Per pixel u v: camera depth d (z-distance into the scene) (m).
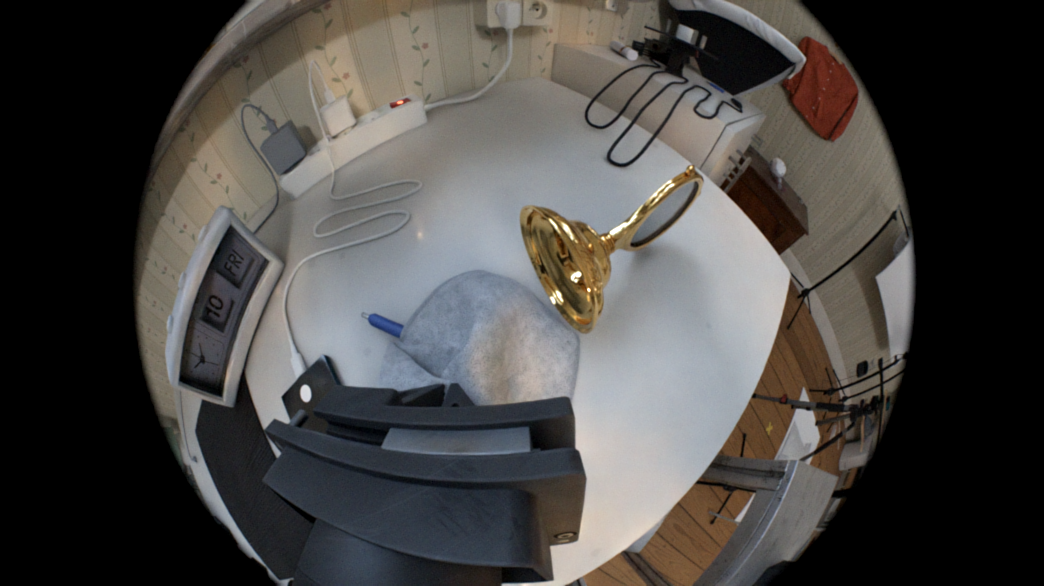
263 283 0.149
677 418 0.136
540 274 0.178
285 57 0.101
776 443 0.592
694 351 0.159
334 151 0.230
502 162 0.246
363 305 0.168
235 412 0.095
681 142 0.299
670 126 0.297
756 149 0.945
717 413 0.134
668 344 0.162
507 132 0.277
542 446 0.056
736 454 0.625
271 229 0.206
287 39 0.079
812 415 0.589
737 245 0.212
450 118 0.299
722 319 0.171
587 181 0.237
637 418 0.138
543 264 0.176
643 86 0.258
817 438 0.477
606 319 0.170
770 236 0.878
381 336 0.158
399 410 0.058
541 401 0.059
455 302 0.158
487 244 0.196
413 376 0.117
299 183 0.219
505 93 0.345
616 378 0.151
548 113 0.309
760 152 0.929
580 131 0.286
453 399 0.098
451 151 0.256
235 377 0.105
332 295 0.170
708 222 0.223
